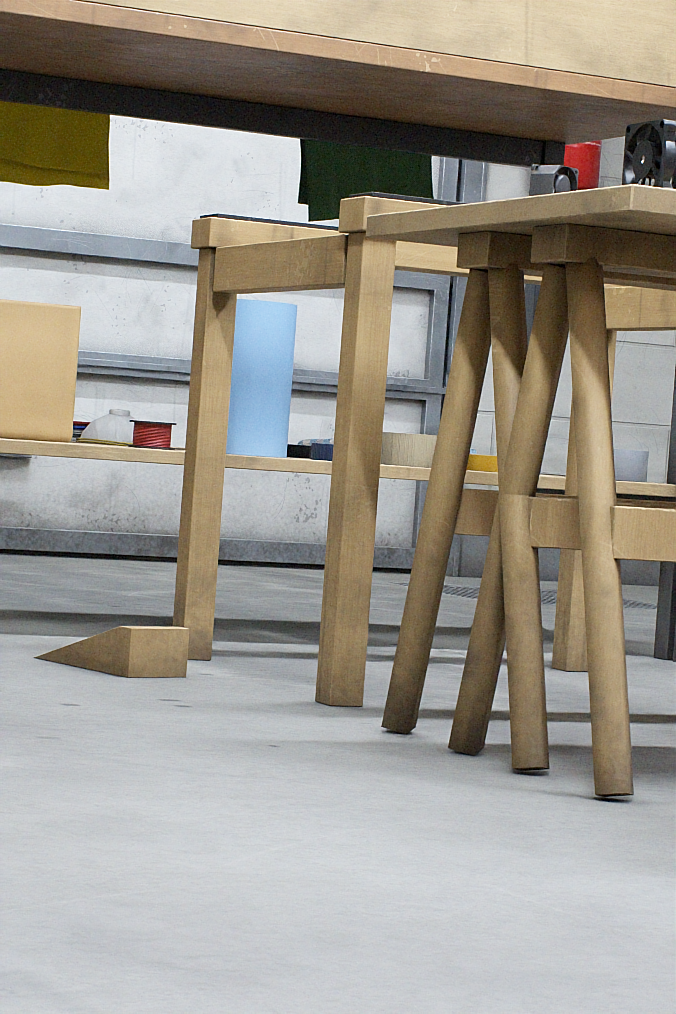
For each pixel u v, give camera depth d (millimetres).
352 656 2944
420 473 3770
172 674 3136
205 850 1875
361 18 3666
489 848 1981
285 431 3731
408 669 2692
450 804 2207
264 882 1760
